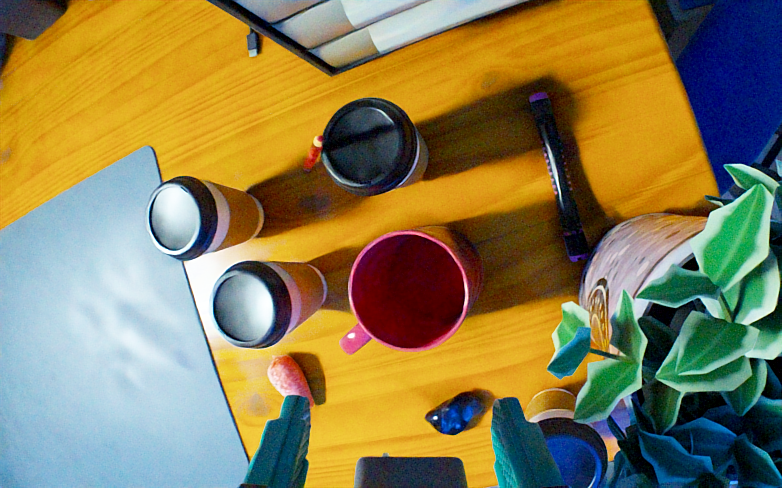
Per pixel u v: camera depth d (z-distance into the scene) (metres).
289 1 0.293
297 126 0.449
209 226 0.362
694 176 0.360
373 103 0.318
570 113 0.385
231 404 0.480
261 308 0.347
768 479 0.127
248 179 0.464
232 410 0.480
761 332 0.134
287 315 0.349
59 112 0.537
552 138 0.375
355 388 0.442
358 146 0.323
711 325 0.132
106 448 0.532
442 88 0.412
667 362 0.145
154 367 0.502
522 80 0.394
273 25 0.321
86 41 0.522
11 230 0.566
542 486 0.166
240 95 0.464
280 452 0.185
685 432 0.151
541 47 0.389
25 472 0.588
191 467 0.495
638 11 0.366
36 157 0.551
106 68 0.513
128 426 0.518
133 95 0.502
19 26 0.509
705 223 0.218
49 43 0.542
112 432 0.527
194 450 0.493
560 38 0.384
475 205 0.409
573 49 0.382
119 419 0.522
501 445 0.214
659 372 0.145
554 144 0.375
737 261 0.119
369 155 0.320
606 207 0.380
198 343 0.484
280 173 0.455
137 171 0.498
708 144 0.675
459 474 0.132
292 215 0.453
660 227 0.267
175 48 0.485
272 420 0.207
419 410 0.427
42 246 0.547
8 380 0.584
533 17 0.389
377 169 0.319
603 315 0.265
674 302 0.123
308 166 0.391
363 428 0.442
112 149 0.512
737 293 0.131
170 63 0.487
